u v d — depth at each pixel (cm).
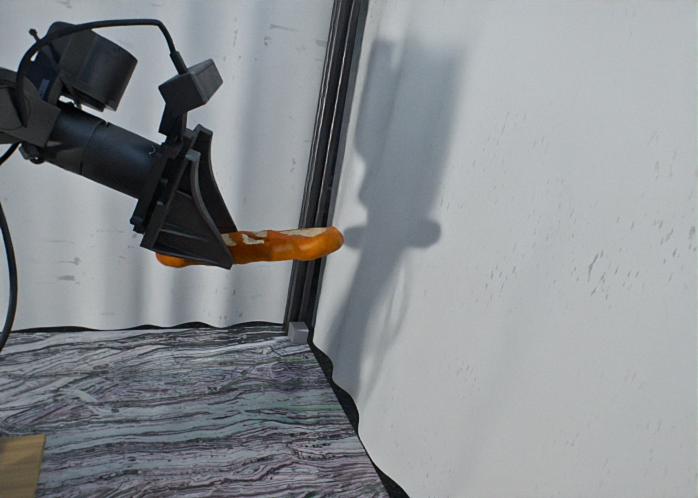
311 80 78.9
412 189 62.6
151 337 82.5
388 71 68.7
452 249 52.4
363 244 72.4
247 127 78.1
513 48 45.0
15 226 72.5
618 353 35.0
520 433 42.0
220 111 76.9
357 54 77.7
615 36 36.4
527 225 44.3
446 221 52.8
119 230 77.2
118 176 46.5
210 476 58.9
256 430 67.2
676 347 31.1
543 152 42.7
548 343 39.5
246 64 74.5
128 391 69.7
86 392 68.0
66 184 73.2
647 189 32.8
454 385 53.4
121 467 57.8
